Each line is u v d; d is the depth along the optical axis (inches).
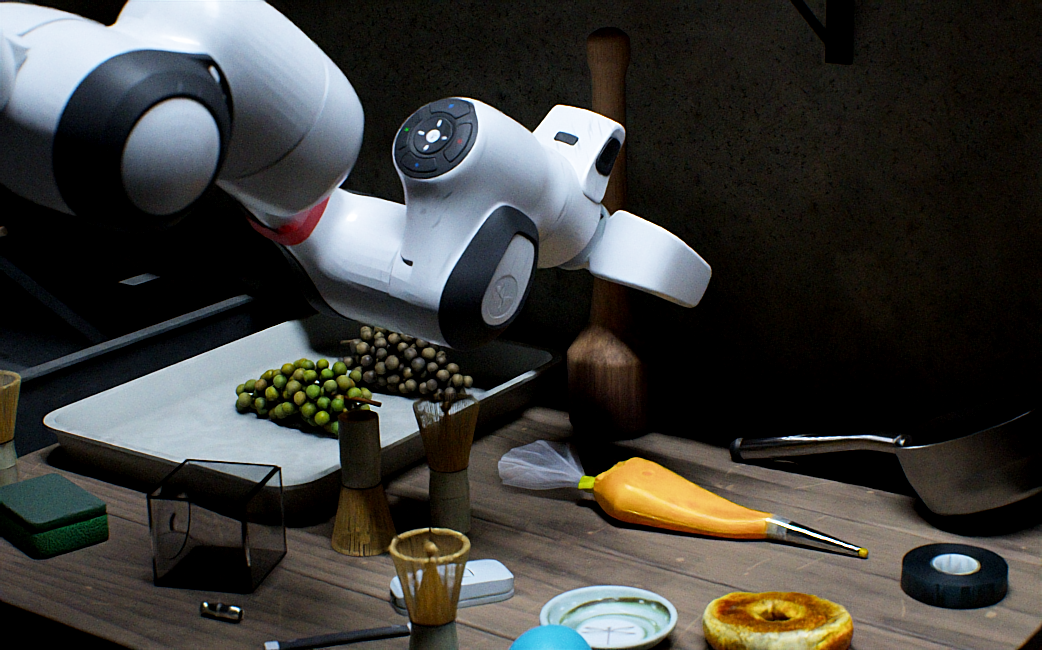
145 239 88.84
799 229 68.12
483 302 55.21
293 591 57.87
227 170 47.80
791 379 69.95
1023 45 61.49
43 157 41.95
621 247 60.14
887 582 57.39
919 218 65.24
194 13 45.18
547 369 72.16
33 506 61.44
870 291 67.08
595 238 61.14
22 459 68.85
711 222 70.24
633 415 68.71
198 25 45.09
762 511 62.69
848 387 68.62
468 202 54.81
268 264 84.47
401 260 55.68
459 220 54.84
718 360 71.64
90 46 42.48
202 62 43.54
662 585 57.60
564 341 75.75
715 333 71.40
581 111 60.23
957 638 53.85
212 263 84.26
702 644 53.91
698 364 72.22
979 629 54.34
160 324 75.94
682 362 72.63
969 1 62.17
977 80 62.72
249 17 45.90
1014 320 64.15
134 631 55.60
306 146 47.85
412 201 55.06
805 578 57.80
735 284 70.32
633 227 60.15
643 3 69.52
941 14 62.86
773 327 69.83
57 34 42.96
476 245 55.00
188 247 87.25
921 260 65.60
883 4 63.98
